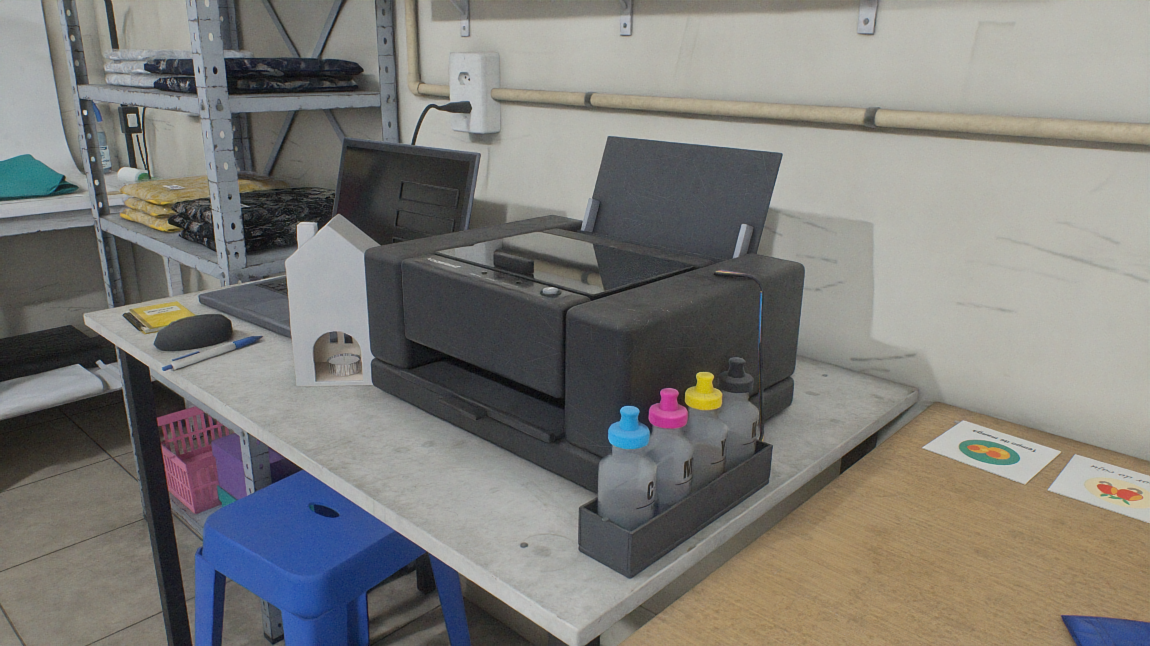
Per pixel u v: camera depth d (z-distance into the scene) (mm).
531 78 1310
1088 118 803
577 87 1248
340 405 905
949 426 897
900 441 860
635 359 660
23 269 2545
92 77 2567
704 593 613
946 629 578
